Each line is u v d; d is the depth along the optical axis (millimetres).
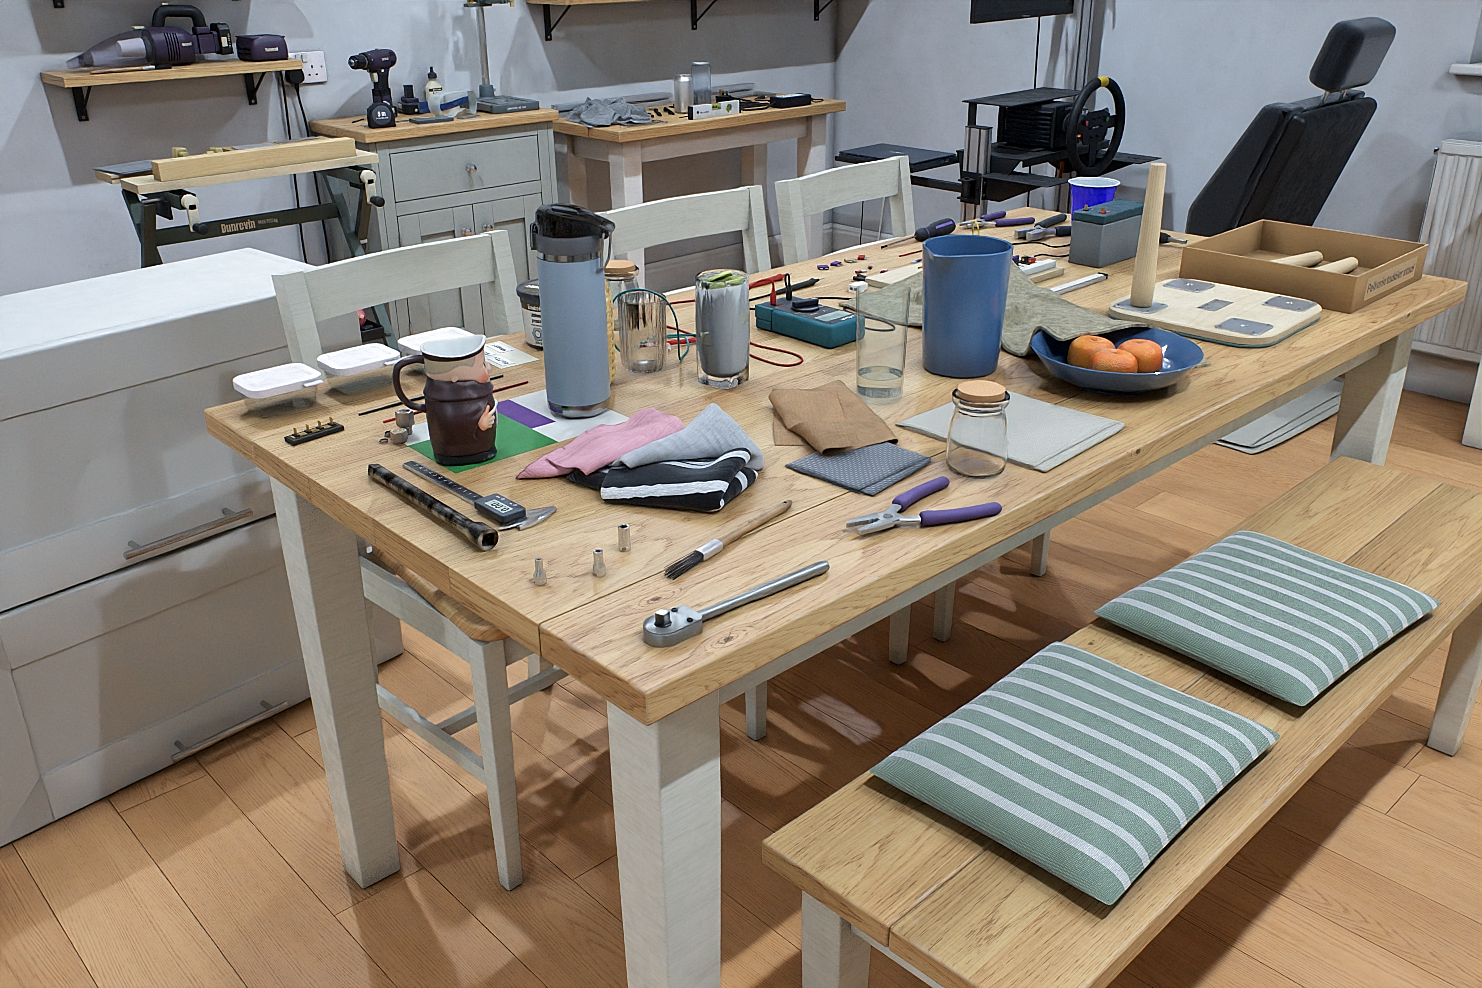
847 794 1343
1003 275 1628
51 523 1879
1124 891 1175
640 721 1010
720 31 4665
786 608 1112
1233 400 1598
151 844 1952
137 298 2038
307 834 1970
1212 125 4040
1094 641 1627
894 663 2414
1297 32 3767
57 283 3359
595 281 1484
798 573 1150
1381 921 1779
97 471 1911
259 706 2238
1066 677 1464
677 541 1236
